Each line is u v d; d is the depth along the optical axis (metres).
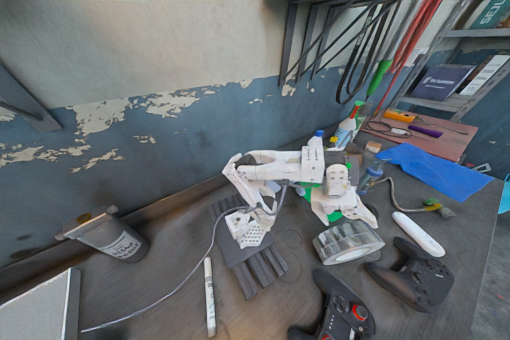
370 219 0.238
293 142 0.673
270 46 0.369
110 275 0.354
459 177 0.580
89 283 0.343
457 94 1.169
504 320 0.896
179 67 0.291
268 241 0.372
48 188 0.285
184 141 0.386
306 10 0.368
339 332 0.259
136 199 0.405
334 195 0.229
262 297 0.319
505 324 0.884
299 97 0.540
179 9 0.246
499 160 1.384
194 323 0.291
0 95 0.195
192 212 0.482
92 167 0.305
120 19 0.219
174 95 0.313
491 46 1.208
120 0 0.209
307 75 0.498
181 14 0.251
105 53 0.229
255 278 0.345
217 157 0.483
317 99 0.609
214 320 0.286
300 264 0.365
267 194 0.322
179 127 0.358
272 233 0.425
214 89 0.353
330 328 0.263
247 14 0.304
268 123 0.527
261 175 0.222
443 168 0.623
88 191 0.327
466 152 1.518
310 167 0.190
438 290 0.292
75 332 0.281
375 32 0.570
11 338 0.262
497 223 1.363
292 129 0.632
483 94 0.865
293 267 0.360
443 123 0.956
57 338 0.264
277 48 0.383
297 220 0.455
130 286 0.337
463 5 0.810
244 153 0.547
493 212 0.464
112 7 0.209
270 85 0.437
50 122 0.232
